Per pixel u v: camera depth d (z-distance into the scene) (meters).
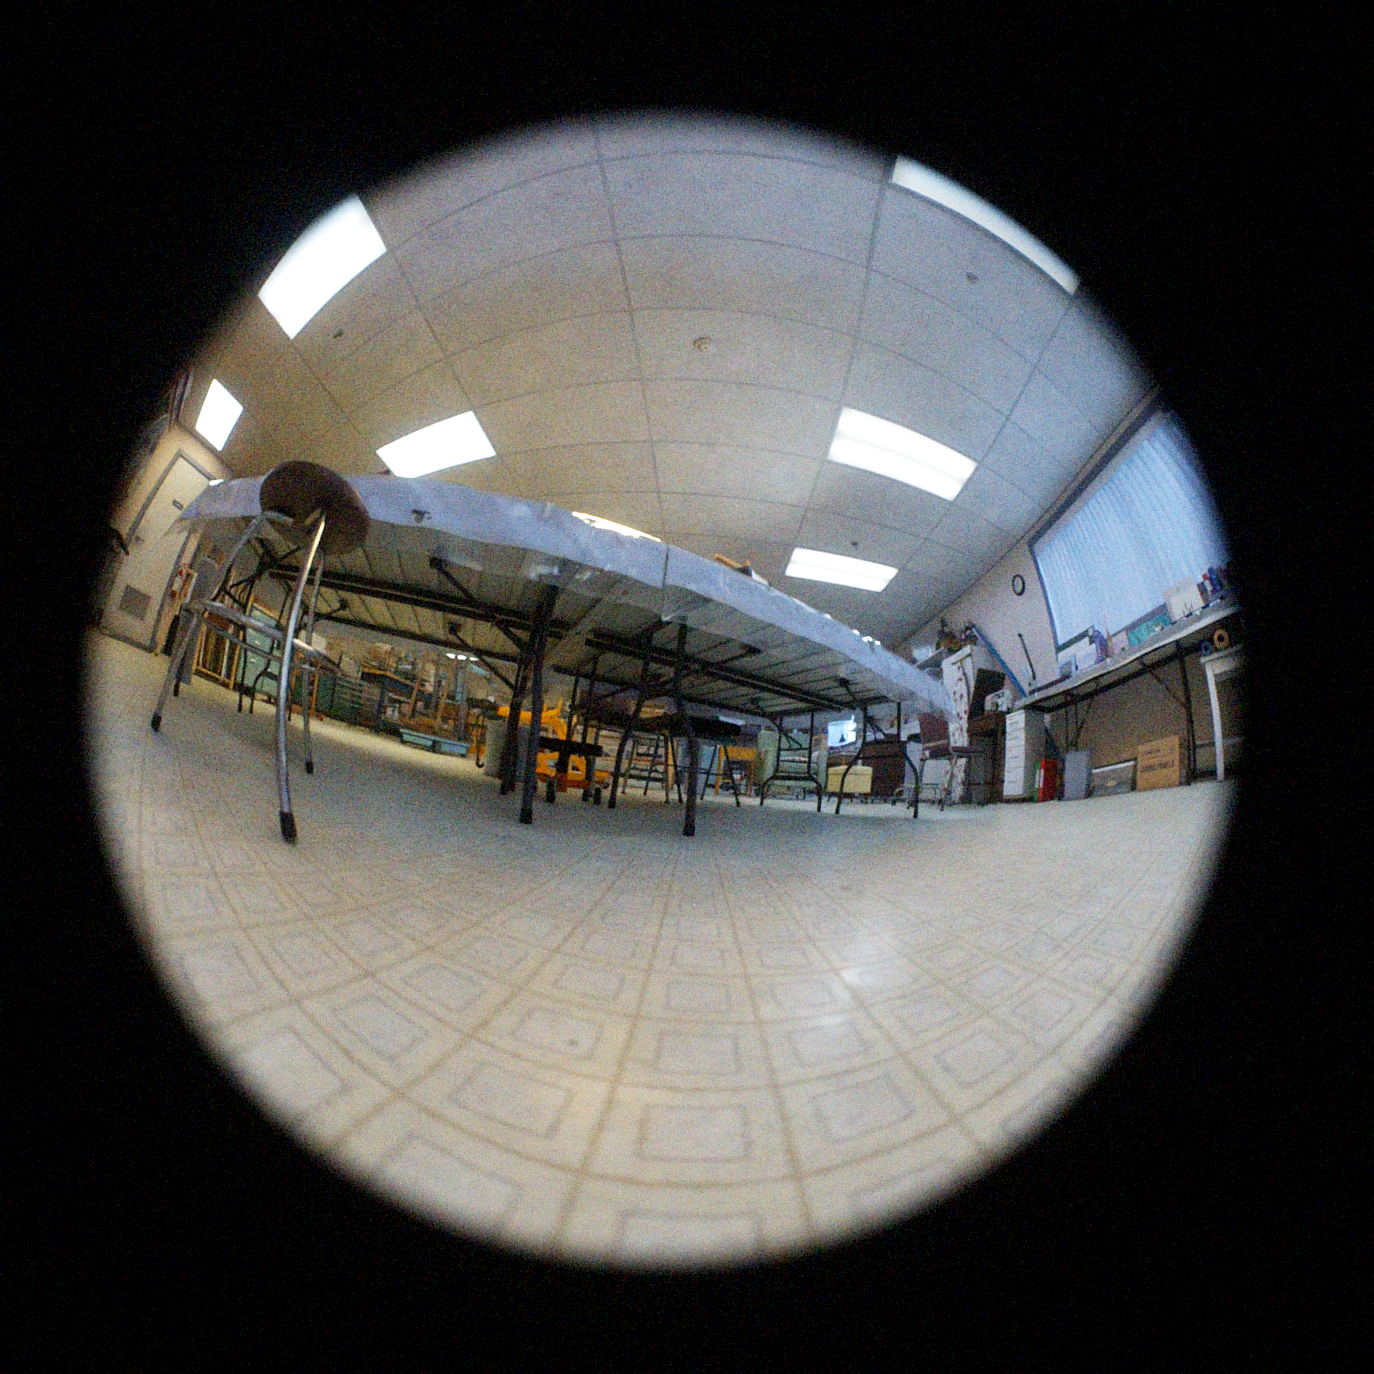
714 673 2.003
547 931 0.276
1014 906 0.209
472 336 1.166
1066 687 1.168
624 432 2.266
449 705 3.974
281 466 0.199
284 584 1.029
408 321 0.778
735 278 0.842
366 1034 0.052
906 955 0.210
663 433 2.254
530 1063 0.092
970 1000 0.094
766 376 1.593
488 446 2.335
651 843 0.826
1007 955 0.121
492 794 1.229
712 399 1.878
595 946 0.264
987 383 0.778
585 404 1.982
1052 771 1.398
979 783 2.446
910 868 0.550
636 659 1.961
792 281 0.766
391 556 0.999
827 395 1.610
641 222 0.436
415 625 1.723
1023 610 2.150
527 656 1.188
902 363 1.074
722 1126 0.055
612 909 0.367
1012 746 1.912
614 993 0.189
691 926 0.339
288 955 0.060
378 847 0.336
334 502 0.334
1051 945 0.084
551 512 0.834
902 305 0.608
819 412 1.779
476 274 0.615
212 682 1.012
